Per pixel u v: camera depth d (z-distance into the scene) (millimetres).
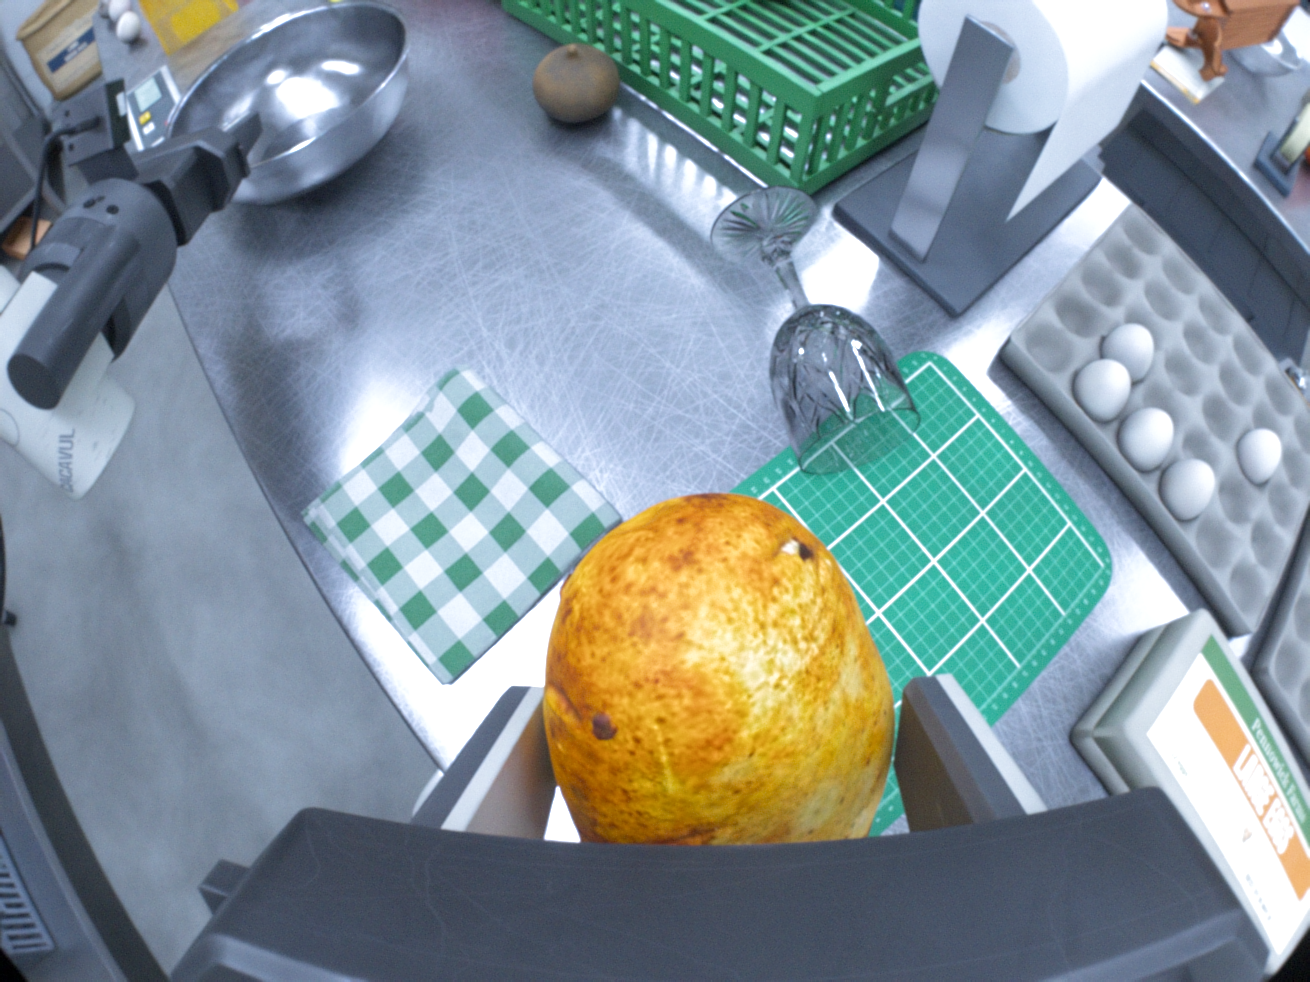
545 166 560
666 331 498
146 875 1071
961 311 496
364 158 573
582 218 538
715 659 91
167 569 1338
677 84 590
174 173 334
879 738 114
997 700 398
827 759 101
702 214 538
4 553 287
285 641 1288
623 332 498
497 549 434
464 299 511
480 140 575
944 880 52
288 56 571
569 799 107
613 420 474
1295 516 418
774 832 100
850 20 640
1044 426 471
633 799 97
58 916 797
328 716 1235
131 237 274
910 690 117
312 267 527
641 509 451
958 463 458
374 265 525
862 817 113
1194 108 709
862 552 436
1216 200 1015
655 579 94
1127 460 438
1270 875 270
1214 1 629
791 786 98
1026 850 53
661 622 91
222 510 1390
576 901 54
